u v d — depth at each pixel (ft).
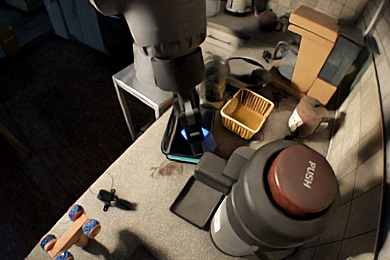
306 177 0.671
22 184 4.427
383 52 1.768
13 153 4.942
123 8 0.655
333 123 2.582
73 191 4.563
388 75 1.486
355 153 1.540
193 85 0.891
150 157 2.070
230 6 4.372
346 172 1.540
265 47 3.647
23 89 6.662
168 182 1.923
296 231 0.635
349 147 1.730
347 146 1.790
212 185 1.011
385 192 0.918
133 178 1.913
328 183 0.660
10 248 3.375
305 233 0.632
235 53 3.390
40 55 8.177
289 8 4.572
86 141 5.493
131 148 2.114
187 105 0.898
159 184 1.903
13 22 11.307
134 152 2.088
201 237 1.634
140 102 6.557
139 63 3.092
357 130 1.713
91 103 6.397
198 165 0.998
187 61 0.820
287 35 4.149
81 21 7.203
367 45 2.388
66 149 5.264
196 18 0.707
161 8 0.628
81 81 7.053
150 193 1.840
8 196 4.143
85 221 1.339
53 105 6.236
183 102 0.909
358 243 0.882
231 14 4.468
